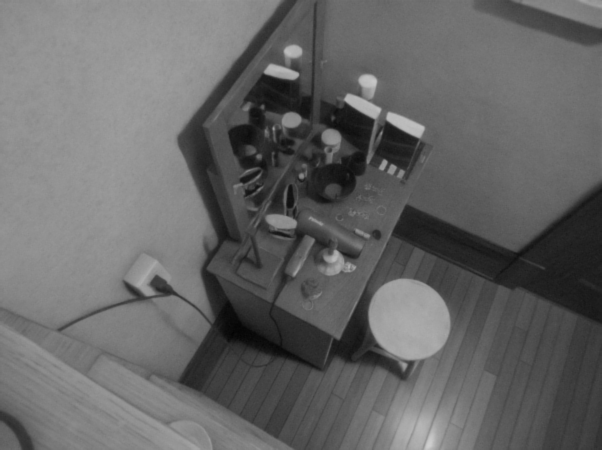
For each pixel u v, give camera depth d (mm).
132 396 827
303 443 1730
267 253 1251
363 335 1904
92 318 891
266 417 1770
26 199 610
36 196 623
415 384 1819
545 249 1631
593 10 903
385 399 1796
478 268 1977
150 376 1149
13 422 416
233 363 1858
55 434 420
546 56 1051
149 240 958
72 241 733
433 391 1808
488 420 1762
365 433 1744
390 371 1841
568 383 1819
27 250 652
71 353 770
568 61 1036
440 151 1496
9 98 523
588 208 1360
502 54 1100
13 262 639
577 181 1318
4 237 605
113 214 801
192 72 831
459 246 1901
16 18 490
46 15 520
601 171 1248
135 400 824
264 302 1295
